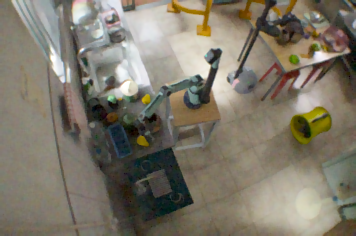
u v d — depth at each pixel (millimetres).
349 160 2004
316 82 3100
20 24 767
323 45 2388
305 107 2890
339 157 2146
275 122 2763
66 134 1041
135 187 1466
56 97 1050
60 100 1109
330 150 2626
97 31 2003
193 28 3397
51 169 738
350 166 2002
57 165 811
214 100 1880
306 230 2180
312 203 2208
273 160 2542
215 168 2475
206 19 3125
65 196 775
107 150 1541
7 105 548
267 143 2633
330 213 2262
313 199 2287
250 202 2321
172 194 1459
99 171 1520
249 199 2335
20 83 675
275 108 2853
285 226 2205
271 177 2451
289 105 2887
